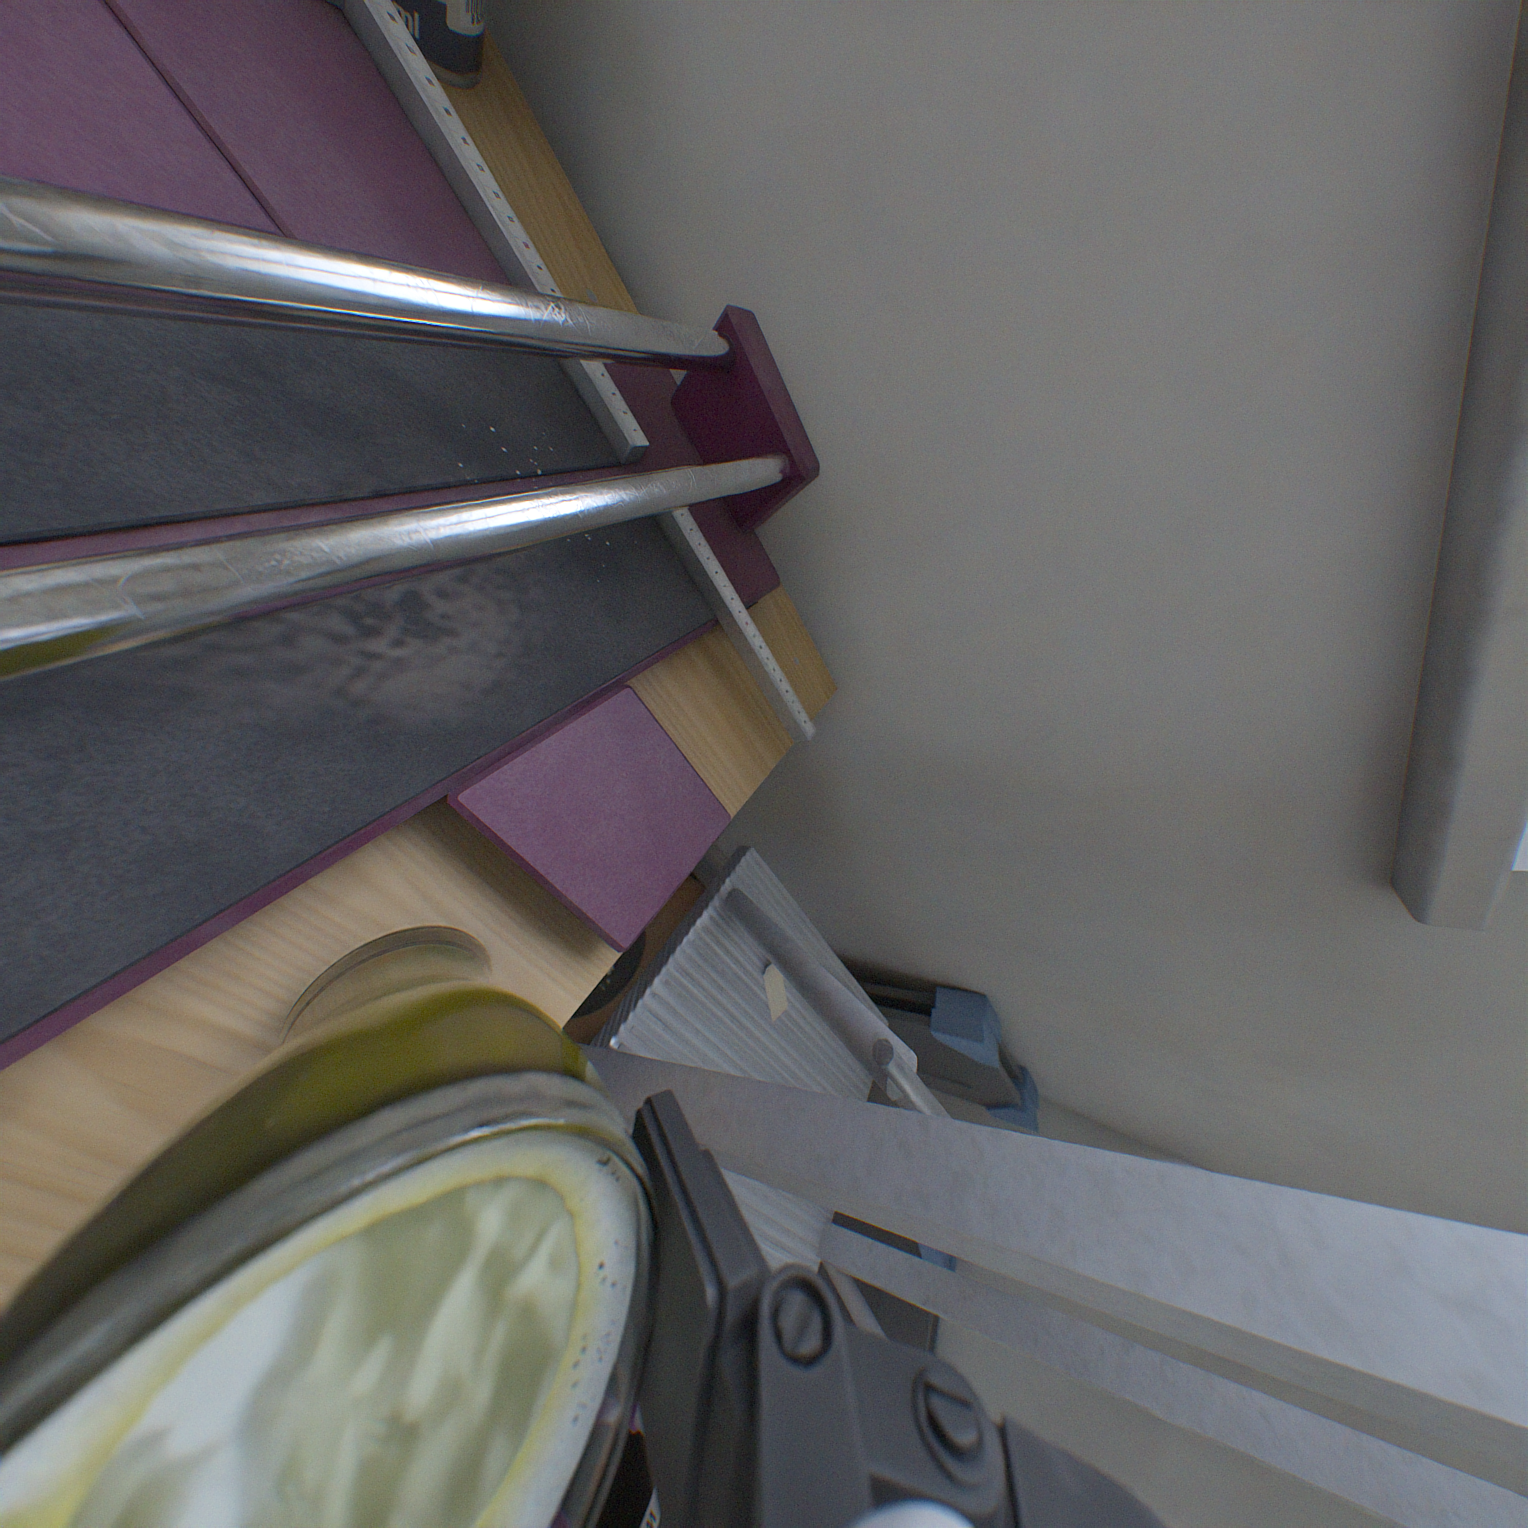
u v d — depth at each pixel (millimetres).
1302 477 201
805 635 388
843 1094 428
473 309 124
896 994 840
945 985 810
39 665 68
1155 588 257
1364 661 229
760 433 242
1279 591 230
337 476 138
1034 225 196
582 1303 59
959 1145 118
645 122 246
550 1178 59
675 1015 300
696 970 320
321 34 153
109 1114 108
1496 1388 63
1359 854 290
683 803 223
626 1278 63
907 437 276
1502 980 292
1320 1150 518
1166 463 222
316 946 139
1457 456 175
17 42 105
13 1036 88
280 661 123
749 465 214
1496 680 189
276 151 139
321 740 127
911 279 229
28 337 100
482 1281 52
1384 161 148
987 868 516
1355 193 154
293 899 136
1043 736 361
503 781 161
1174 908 403
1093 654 299
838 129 209
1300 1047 430
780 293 264
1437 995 323
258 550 84
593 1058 220
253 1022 127
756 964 365
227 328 125
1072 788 379
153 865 102
